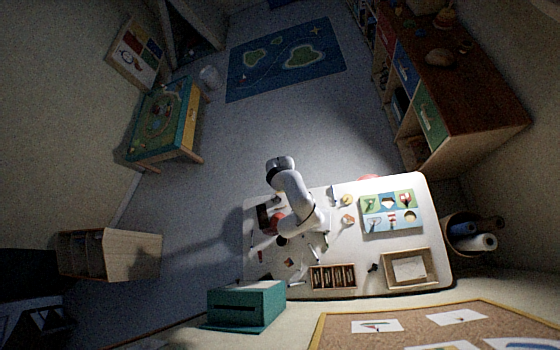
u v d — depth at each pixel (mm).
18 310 2574
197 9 2687
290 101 2175
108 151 2084
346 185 1150
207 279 1760
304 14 2697
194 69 3034
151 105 2223
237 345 520
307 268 1060
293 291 1039
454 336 388
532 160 747
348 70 2082
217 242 1858
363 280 957
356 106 1903
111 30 2045
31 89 1330
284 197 1243
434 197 1425
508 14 701
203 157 2285
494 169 1015
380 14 1271
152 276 1850
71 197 1824
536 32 621
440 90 891
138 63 2291
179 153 2056
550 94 620
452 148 940
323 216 1056
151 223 2199
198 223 1997
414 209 981
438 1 991
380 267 953
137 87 2379
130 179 2400
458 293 736
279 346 505
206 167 2218
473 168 1214
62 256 1739
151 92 2260
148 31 3003
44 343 1936
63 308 2199
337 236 1070
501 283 717
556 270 682
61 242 1759
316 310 821
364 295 933
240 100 2419
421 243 929
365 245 1011
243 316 673
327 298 1017
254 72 2531
